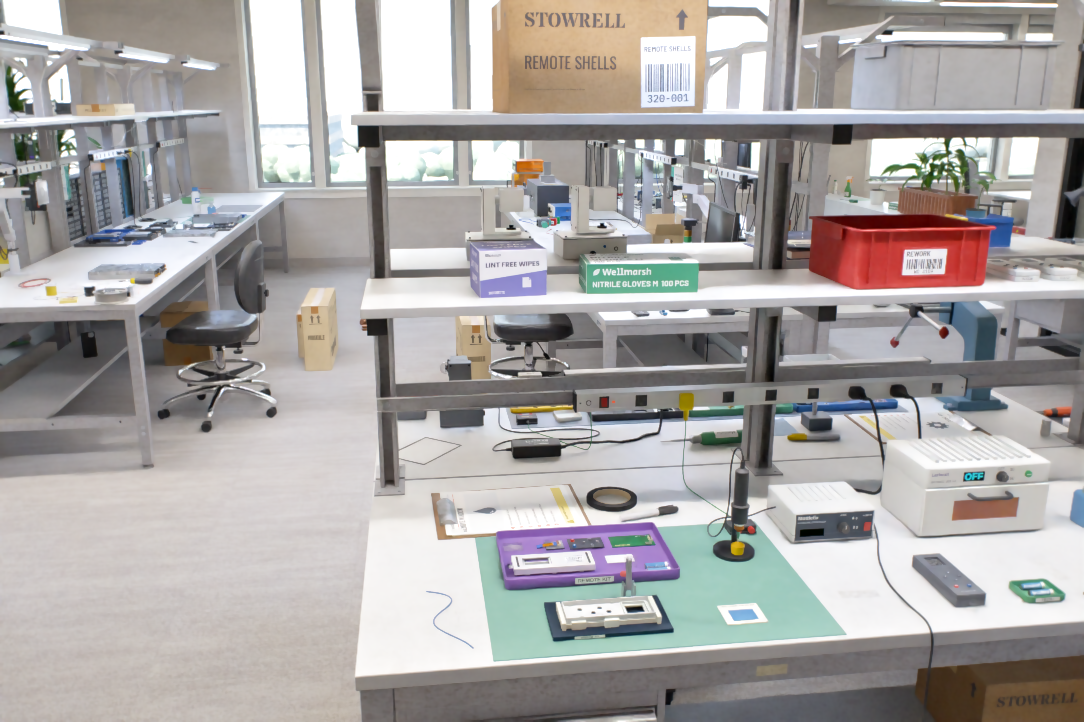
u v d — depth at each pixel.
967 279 1.890
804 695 2.382
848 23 10.189
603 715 1.513
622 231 5.630
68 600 3.389
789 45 2.007
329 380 6.038
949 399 2.674
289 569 3.613
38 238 5.744
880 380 2.162
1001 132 2.002
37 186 4.726
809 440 2.413
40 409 4.572
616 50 1.668
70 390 4.870
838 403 2.690
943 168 8.027
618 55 1.671
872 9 10.184
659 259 1.852
